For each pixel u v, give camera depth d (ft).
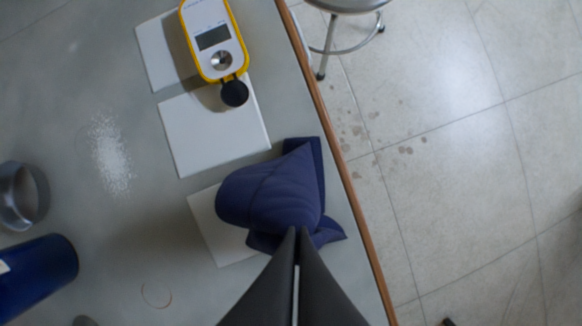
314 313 0.389
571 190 4.195
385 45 4.079
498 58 4.106
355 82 4.091
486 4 4.076
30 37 1.250
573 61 4.125
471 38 4.091
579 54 4.123
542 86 4.130
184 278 1.299
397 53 4.085
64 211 1.282
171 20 1.261
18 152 1.268
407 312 4.207
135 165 1.280
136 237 1.291
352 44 4.073
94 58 1.261
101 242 1.289
